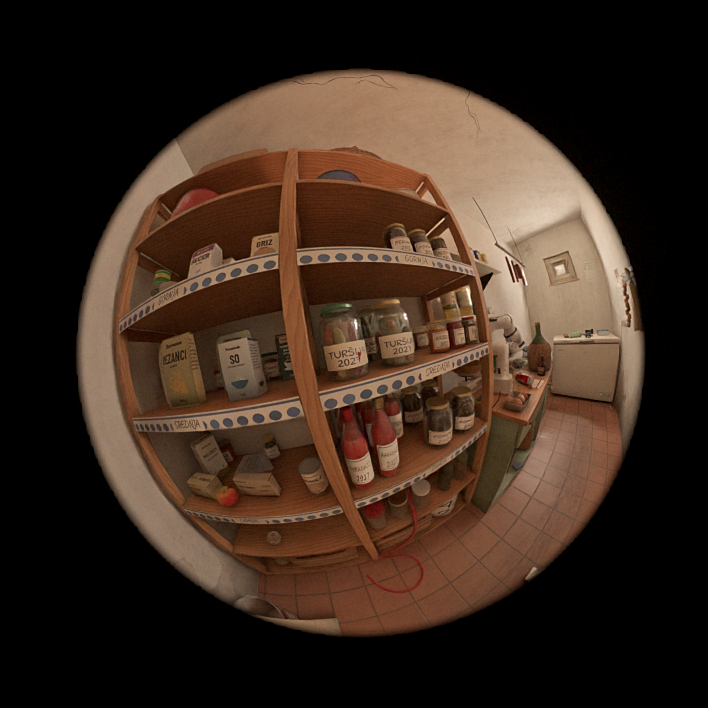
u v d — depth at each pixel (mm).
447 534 391
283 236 242
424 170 596
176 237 181
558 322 1082
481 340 465
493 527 291
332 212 392
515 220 872
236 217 269
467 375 695
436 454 404
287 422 590
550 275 1030
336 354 311
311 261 262
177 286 167
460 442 418
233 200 205
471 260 422
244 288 300
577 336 664
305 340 263
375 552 322
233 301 341
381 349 375
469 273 410
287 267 249
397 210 413
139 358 186
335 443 595
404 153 462
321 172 350
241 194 200
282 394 285
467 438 423
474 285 438
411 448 471
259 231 374
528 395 426
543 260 1049
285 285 249
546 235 789
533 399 411
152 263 170
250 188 199
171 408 208
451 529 413
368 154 349
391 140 361
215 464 320
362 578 224
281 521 229
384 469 359
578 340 627
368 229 519
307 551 253
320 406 271
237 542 196
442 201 401
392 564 294
